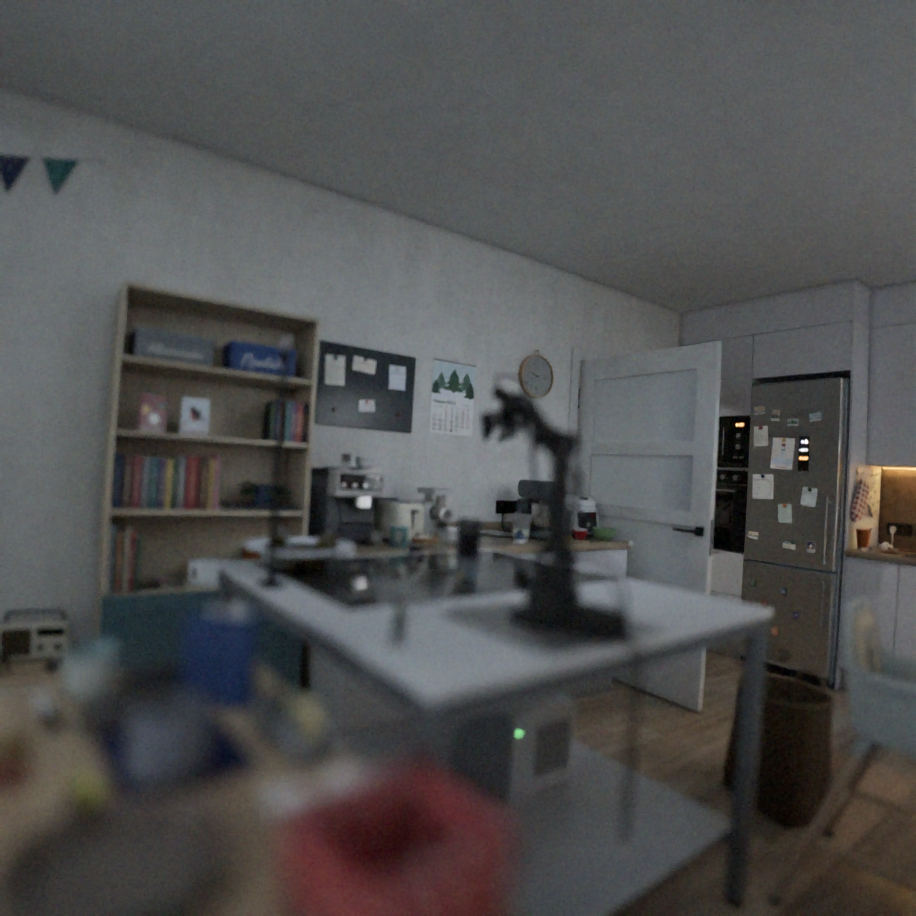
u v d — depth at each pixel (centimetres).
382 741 211.8
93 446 230.9
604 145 235.6
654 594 181.2
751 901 165.6
